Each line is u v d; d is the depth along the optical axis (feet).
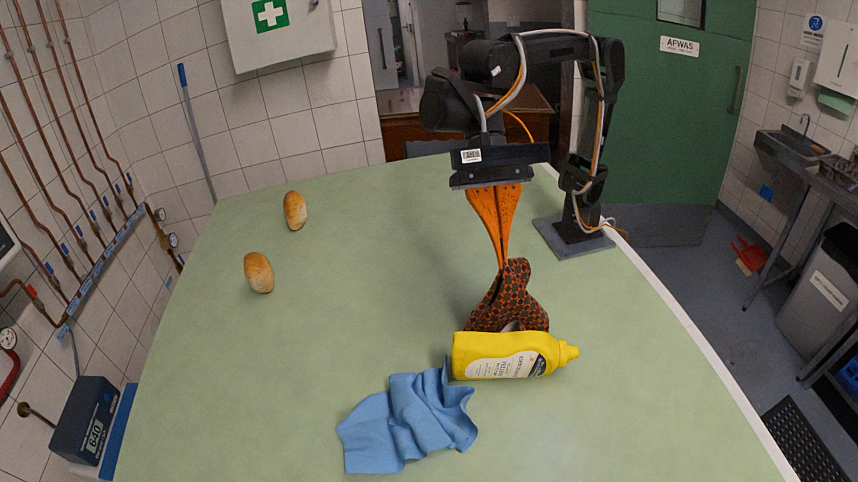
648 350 1.700
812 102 3.676
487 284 2.298
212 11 3.613
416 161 3.861
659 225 6.114
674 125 4.886
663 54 4.221
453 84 1.380
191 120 4.265
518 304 1.743
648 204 5.880
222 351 2.011
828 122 3.439
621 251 2.384
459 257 2.539
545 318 1.867
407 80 19.862
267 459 1.438
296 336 2.091
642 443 1.289
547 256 2.443
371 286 2.394
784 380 3.409
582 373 1.680
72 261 2.766
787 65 3.985
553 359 1.544
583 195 2.232
